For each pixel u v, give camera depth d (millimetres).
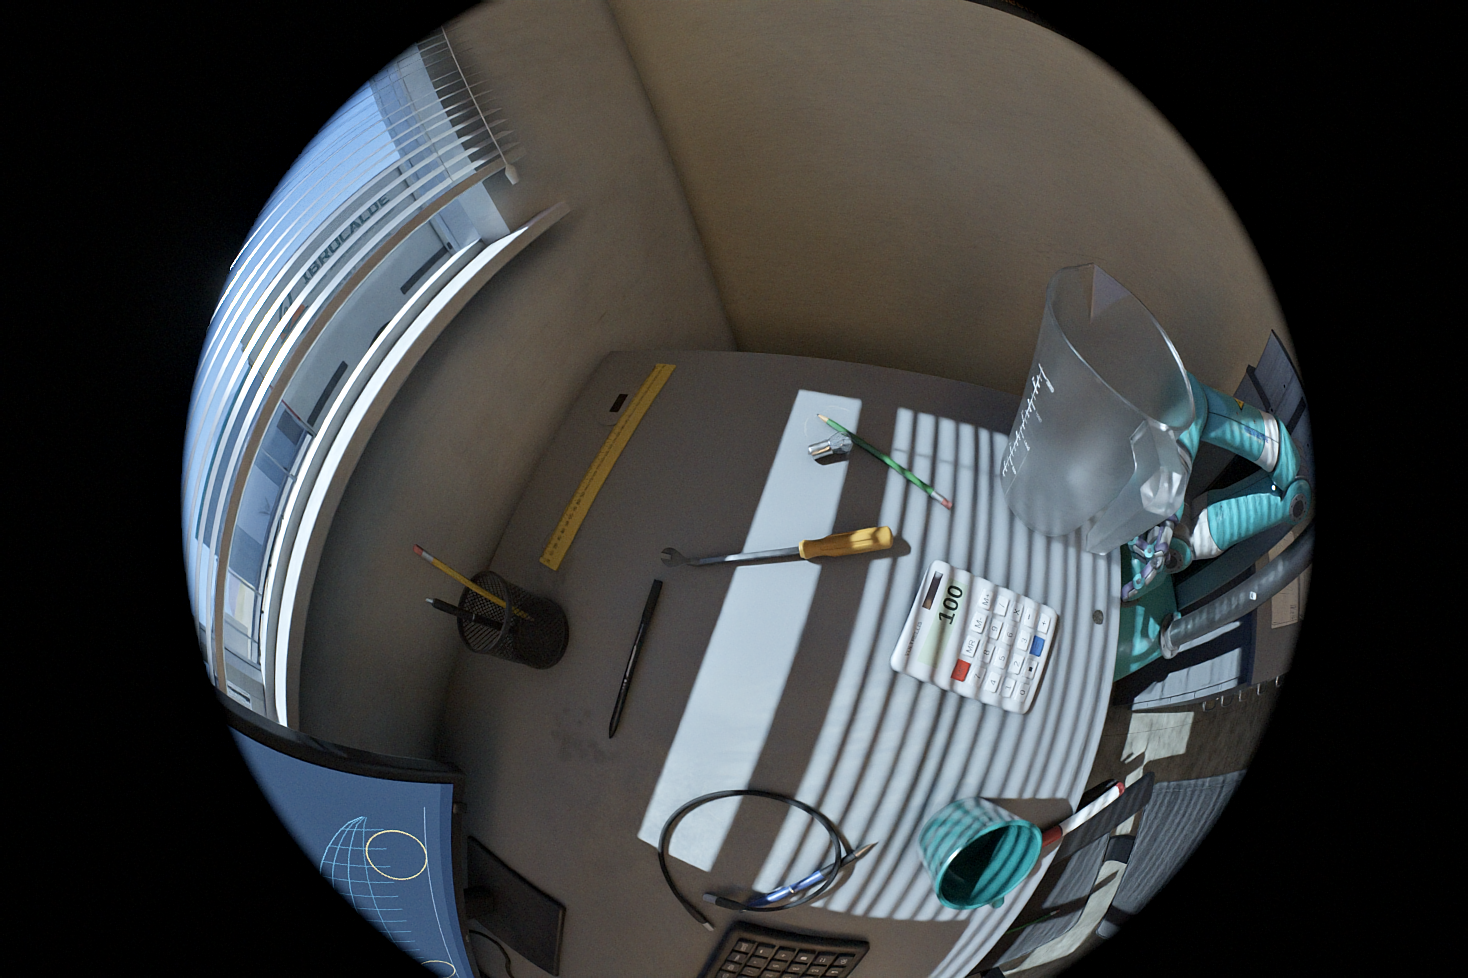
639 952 166
